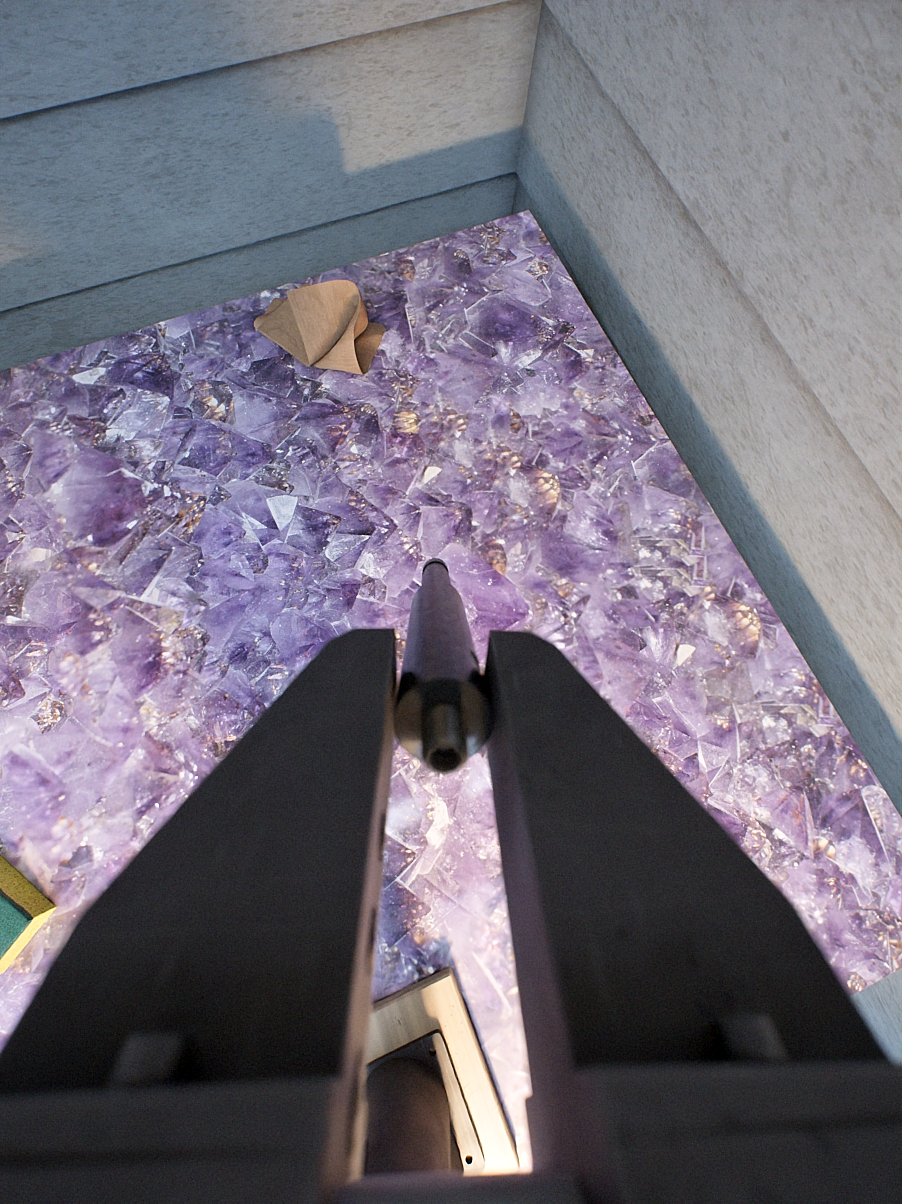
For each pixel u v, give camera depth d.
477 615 0.390
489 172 0.621
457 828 0.347
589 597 0.395
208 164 0.511
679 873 0.054
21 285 0.549
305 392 0.446
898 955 0.328
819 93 0.291
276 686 0.373
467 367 0.455
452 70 0.514
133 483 0.419
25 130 0.442
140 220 0.534
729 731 0.367
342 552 0.404
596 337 0.465
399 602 0.392
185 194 0.528
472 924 0.331
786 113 0.310
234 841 0.055
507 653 0.089
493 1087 0.302
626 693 0.374
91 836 0.344
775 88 0.311
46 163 0.466
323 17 0.438
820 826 0.350
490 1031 0.315
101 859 0.340
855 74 0.272
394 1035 0.305
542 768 0.066
